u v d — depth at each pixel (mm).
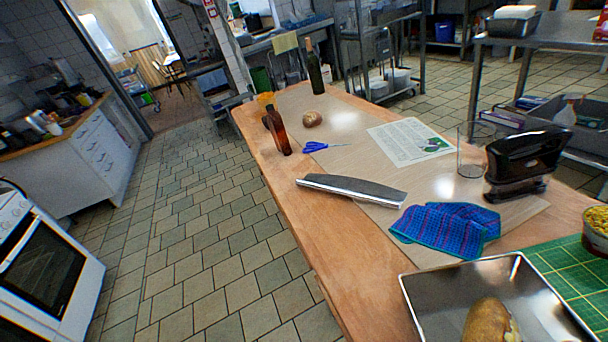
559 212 581
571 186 1618
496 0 3205
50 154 2284
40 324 1322
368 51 4263
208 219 2220
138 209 2612
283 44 3669
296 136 1179
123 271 1963
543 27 1547
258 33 4425
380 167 855
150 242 2158
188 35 3768
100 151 2725
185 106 5330
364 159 912
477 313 413
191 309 1569
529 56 1953
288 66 4539
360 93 3213
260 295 1534
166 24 3605
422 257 570
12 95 2713
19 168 2243
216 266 1787
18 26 3077
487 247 556
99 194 2593
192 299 1623
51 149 2271
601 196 1457
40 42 3209
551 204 599
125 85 6390
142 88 5167
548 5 3043
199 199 2492
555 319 398
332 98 1442
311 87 1681
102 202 2909
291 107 1482
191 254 1938
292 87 1789
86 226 2591
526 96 2029
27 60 3201
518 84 2095
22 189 2127
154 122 4942
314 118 1191
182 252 1975
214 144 3445
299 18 3781
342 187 819
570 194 610
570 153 1541
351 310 520
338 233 683
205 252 1917
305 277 1556
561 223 559
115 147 3093
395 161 861
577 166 1729
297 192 860
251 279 1636
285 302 1462
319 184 825
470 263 455
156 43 7031
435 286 490
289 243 1794
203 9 3098
